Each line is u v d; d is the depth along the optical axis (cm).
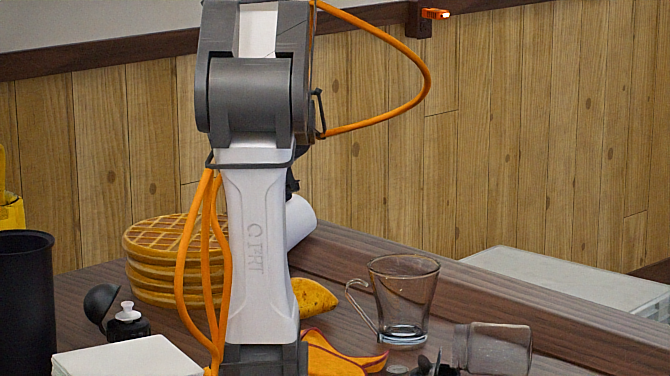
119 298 182.4
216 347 128.3
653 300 377.1
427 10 382.9
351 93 379.1
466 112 414.6
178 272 119.4
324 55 369.2
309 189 375.1
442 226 417.1
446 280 182.2
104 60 319.0
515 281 181.1
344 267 190.9
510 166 434.5
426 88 139.1
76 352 153.4
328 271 191.2
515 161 436.4
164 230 186.0
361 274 188.5
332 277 190.0
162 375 147.8
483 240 432.7
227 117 119.0
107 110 324.0
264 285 126.8
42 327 155.4
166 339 157.4
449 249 421.5
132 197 334.0
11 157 308.5
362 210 391.3
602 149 467.8
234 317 128.2
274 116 119.2
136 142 331.7
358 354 165.7
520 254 412.6
